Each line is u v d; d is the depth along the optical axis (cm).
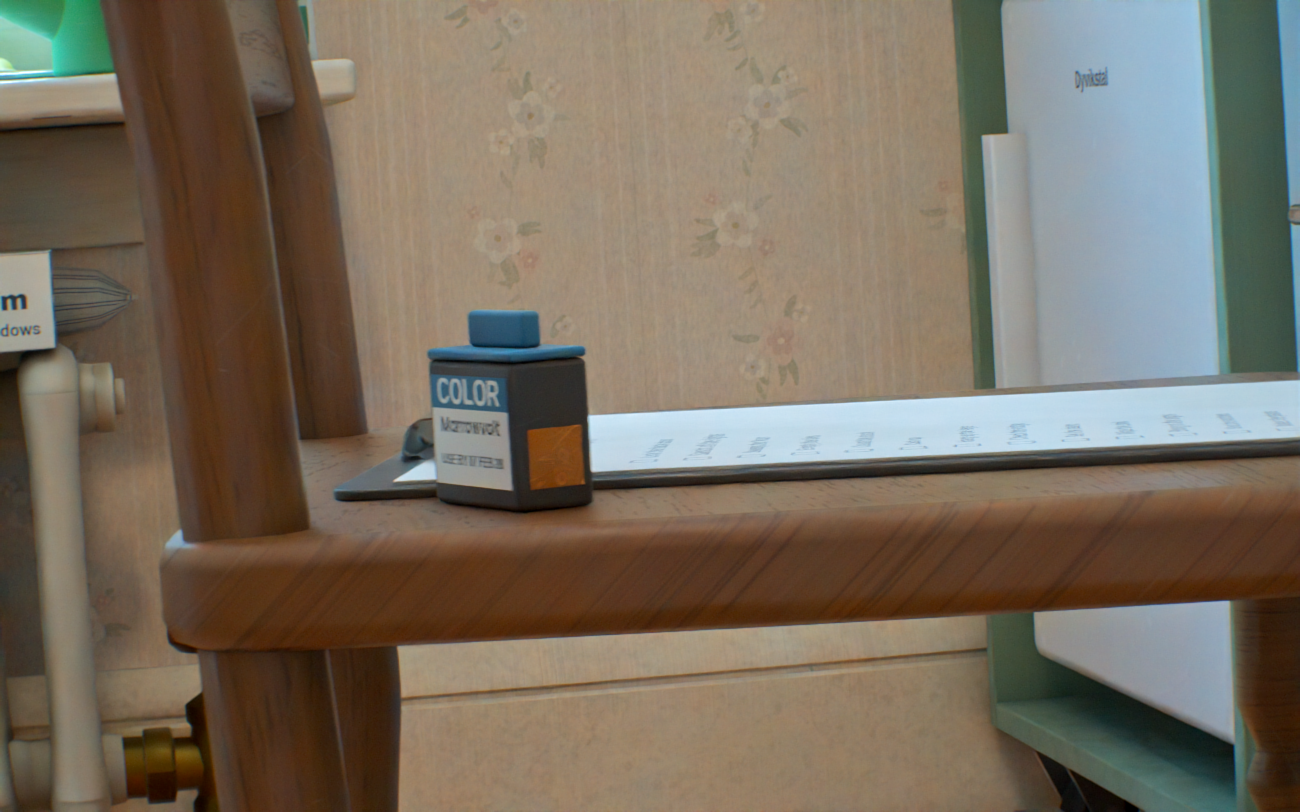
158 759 235.4
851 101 257.8
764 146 256.9
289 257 120.5
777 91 256.8
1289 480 88.6
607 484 96.8
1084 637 238.0
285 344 90.6
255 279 89.2
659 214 255.8
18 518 249.0
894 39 258.1
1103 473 93.3
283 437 89.7
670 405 256.9
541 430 91.5
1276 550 87.5
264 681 89.4
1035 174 241.7
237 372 88.9
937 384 260.4
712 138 256.1
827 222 258.1
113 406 233.3
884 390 259.7
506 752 254.4
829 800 258.9
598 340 255.6
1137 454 95.4
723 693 257.0
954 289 260.1
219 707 90.0
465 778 254.0
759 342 257.8
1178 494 88.0
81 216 246.6
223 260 88.7
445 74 252.4
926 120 258.9
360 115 251.5
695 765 257.0
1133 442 97.1
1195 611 213.6
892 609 88.0
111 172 246.8
